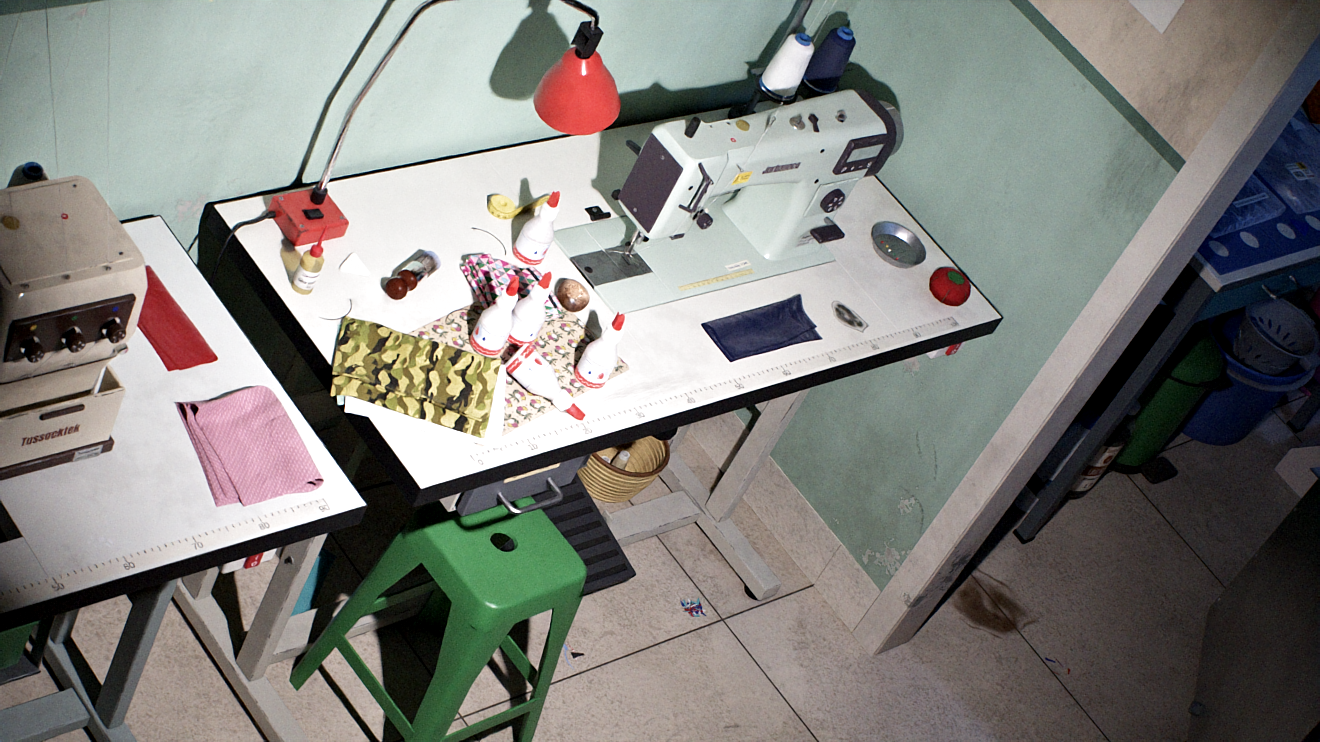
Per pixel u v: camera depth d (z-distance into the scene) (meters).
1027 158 3.833
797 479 4.412
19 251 2.719
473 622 3.503
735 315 3.610
